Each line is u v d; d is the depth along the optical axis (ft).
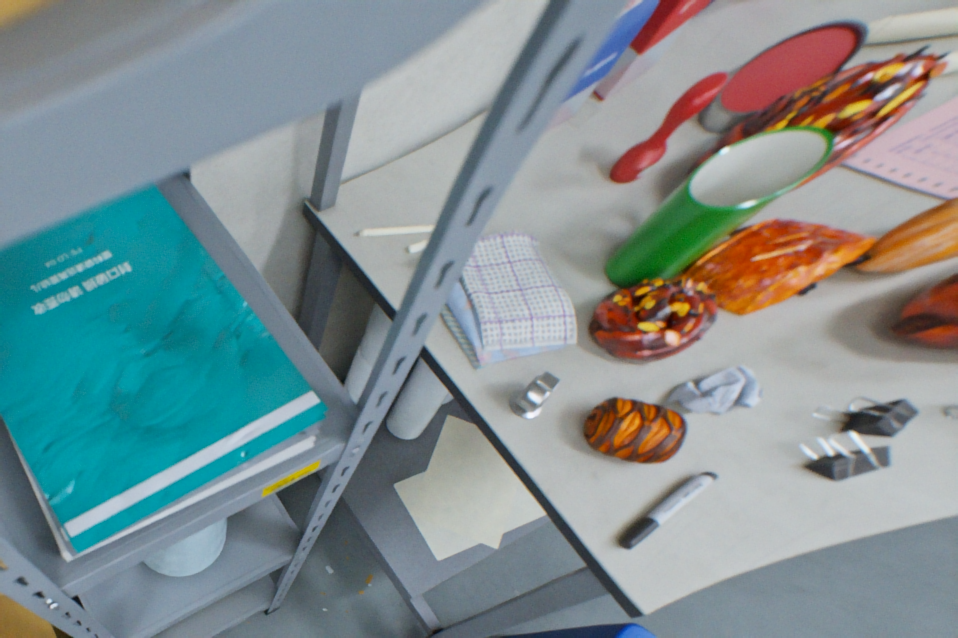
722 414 2.411
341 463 2.077
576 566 4.884
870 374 2.432
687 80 2.943
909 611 4.737
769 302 2.515
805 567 4.841
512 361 2.535
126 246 2.045
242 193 2.742
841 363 2.453
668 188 2.786
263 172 2.692
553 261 2.708
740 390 2.422
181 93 0.616
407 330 1.388
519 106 0.910
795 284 2.484
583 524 2.276
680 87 2.938
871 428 2.330
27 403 1.842
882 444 2.341
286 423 1.786
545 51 0.858
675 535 2.249
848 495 2.283
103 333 1.924
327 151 2.570
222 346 1.890
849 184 2.695
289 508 5.146
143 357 1.888
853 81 2.605
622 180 2.806
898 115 2.592
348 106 2.389
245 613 4.449
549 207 2.811
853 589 4.785
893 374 2.426
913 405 2.384
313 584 4.908
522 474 2.393
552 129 2.954
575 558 4.907
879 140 2.733
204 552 2.893
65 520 1.704
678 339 2.378
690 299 2.386
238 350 1.883
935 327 2.392
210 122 0.660
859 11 2.919
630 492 2.314
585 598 2.492
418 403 4.128
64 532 1.740
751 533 2.245
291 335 2.069
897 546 4.887
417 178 2.912
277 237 3.134
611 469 2.350
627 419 2.244
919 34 2.834
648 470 2.343
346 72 0.700
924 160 2.685
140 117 0.615
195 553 2.826
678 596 2.171
